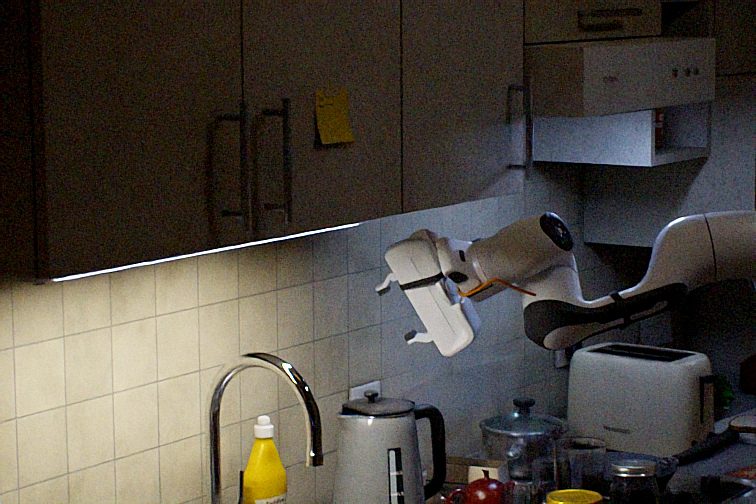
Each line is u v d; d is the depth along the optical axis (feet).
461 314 10.371
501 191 10.582
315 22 9.101
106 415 9.603
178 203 8.397
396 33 9.652
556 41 10.953
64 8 7.744
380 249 11.440
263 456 10.154
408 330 11.747
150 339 9.829
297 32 8.995
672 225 10.368
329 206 9.299
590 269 13.563
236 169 8.704
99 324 9.513
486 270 10.196
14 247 7.863
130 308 9.689
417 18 9.793
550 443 11.717
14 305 9.032
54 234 7.792
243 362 9.605
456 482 11.147
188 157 8.429
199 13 8.418
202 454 10.234
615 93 10.796
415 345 11.822
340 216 9.379
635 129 12.180
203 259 10.123
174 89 8.321
